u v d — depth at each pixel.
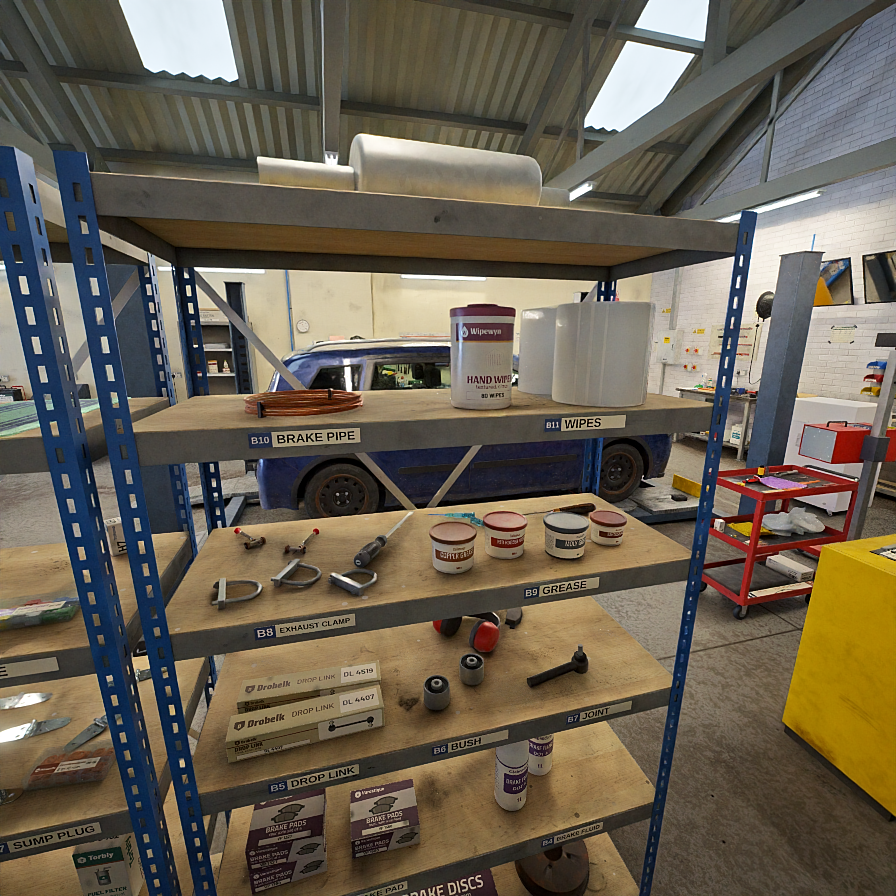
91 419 0.743
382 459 3.502
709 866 1.451
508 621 1.297
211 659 1.202
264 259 1.020
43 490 5.084
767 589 2.786
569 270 1.211
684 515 4.169
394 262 1.093
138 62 4.996
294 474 3.376
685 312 7.794
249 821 1.102
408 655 1.169
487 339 0.807
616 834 1.549
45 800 0.794
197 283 1.002
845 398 5.435
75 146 5.383
